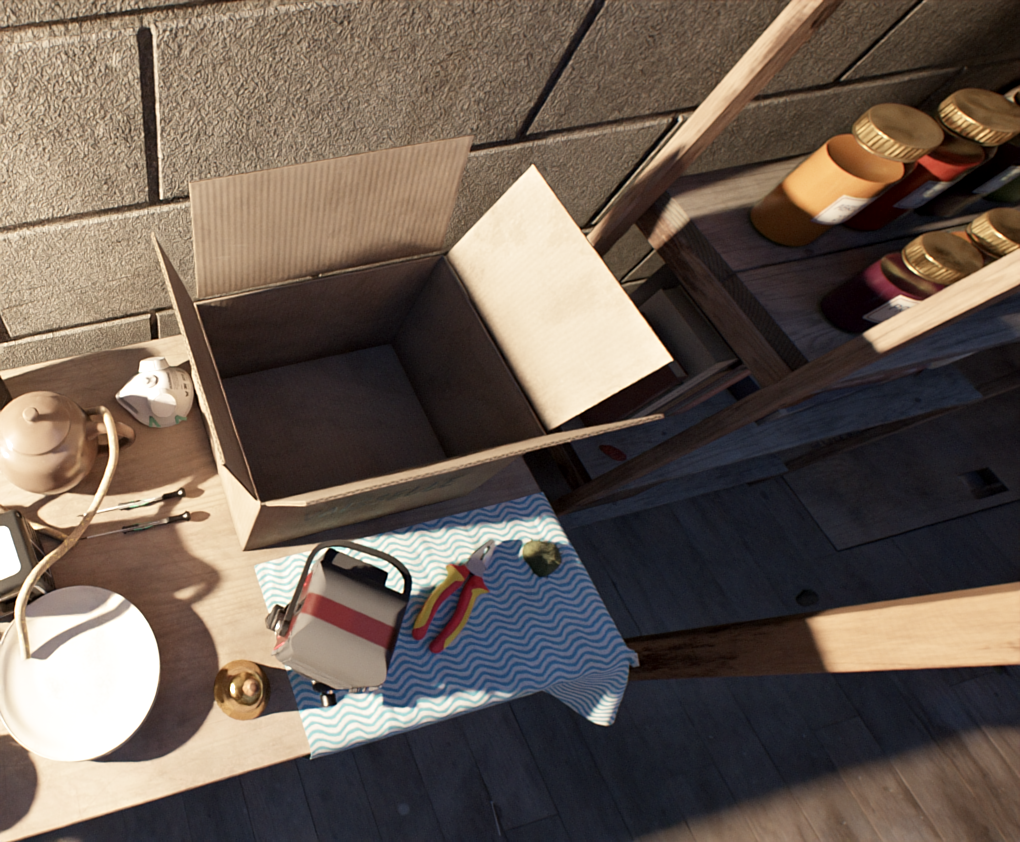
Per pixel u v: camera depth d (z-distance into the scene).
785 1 0.638
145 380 0.792
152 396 0.783
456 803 1.295
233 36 0.521
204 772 0.642
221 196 0.588
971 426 1.721
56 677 0.658
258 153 0.644
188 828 1.280
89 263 0.734
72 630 0.680
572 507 1.086
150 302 0.834
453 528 0.764
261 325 0.748
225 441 0.498
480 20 0.567
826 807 1.301
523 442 0.542
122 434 0.715
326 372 0.859
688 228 0.794
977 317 0.725
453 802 1.296
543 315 0.601
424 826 1.275
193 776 0.640
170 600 0.721
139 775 0.640
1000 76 0.854
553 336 0.593
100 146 0.588
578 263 0.565
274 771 1.316
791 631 0.751
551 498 1.260
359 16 0.534
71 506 0.770
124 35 0.498
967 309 0.534
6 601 0.689
